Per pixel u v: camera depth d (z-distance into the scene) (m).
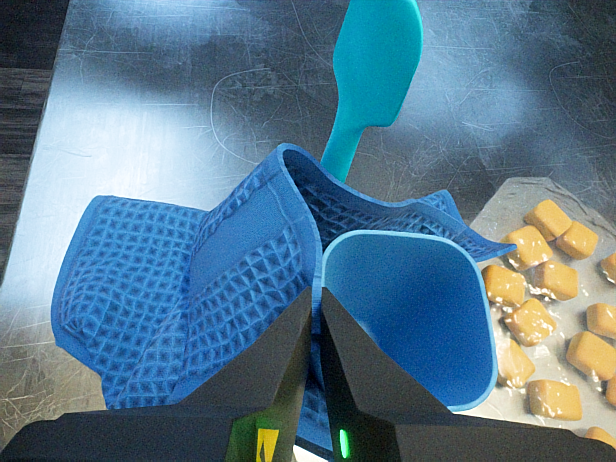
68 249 0.227
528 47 0.384
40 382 0.200
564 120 0.347
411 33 0.096
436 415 0.062
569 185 0.314
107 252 0.228
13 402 0.195
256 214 0.144
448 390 0.152
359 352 0.087
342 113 0.131
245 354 0.085
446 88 0.341
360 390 0.074
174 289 0.226
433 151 0.308
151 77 0.297
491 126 0.329
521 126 0.335
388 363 0.083
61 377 0.203
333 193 0.161
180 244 0.233
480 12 0.397
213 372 0.158
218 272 0.161
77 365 0.206
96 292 0.206
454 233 0.247
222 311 0.160
